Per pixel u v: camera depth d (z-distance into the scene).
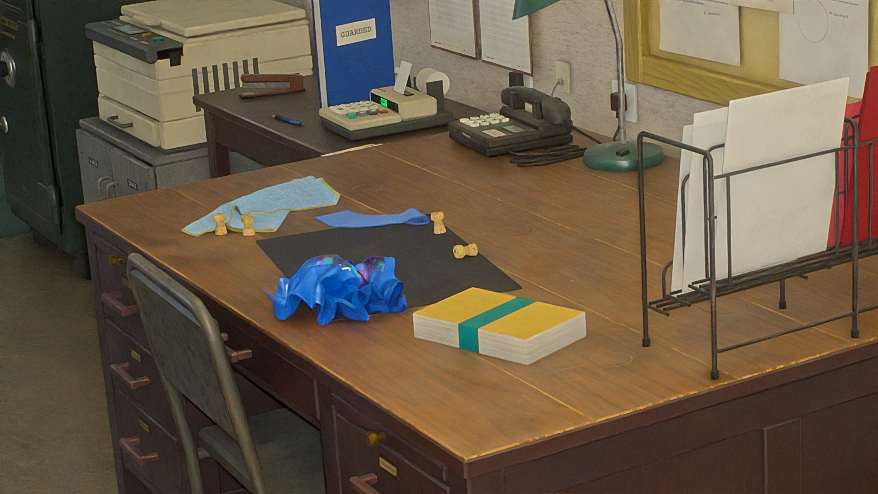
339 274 3.061
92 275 3.846
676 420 2.694
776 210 2.724
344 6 4.508
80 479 4.433
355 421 2.822
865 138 2.757
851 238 2.837
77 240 5.790
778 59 3.549
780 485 2.826
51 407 4.884
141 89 5.147
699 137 2.669
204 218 3.633
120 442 3.773
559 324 2.853
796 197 2.734
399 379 2.788
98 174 5.441
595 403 2.651
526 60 4.335
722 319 2.944
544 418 2.611
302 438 3.375
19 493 4.377
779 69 3.539
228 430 3.096
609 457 2.648
